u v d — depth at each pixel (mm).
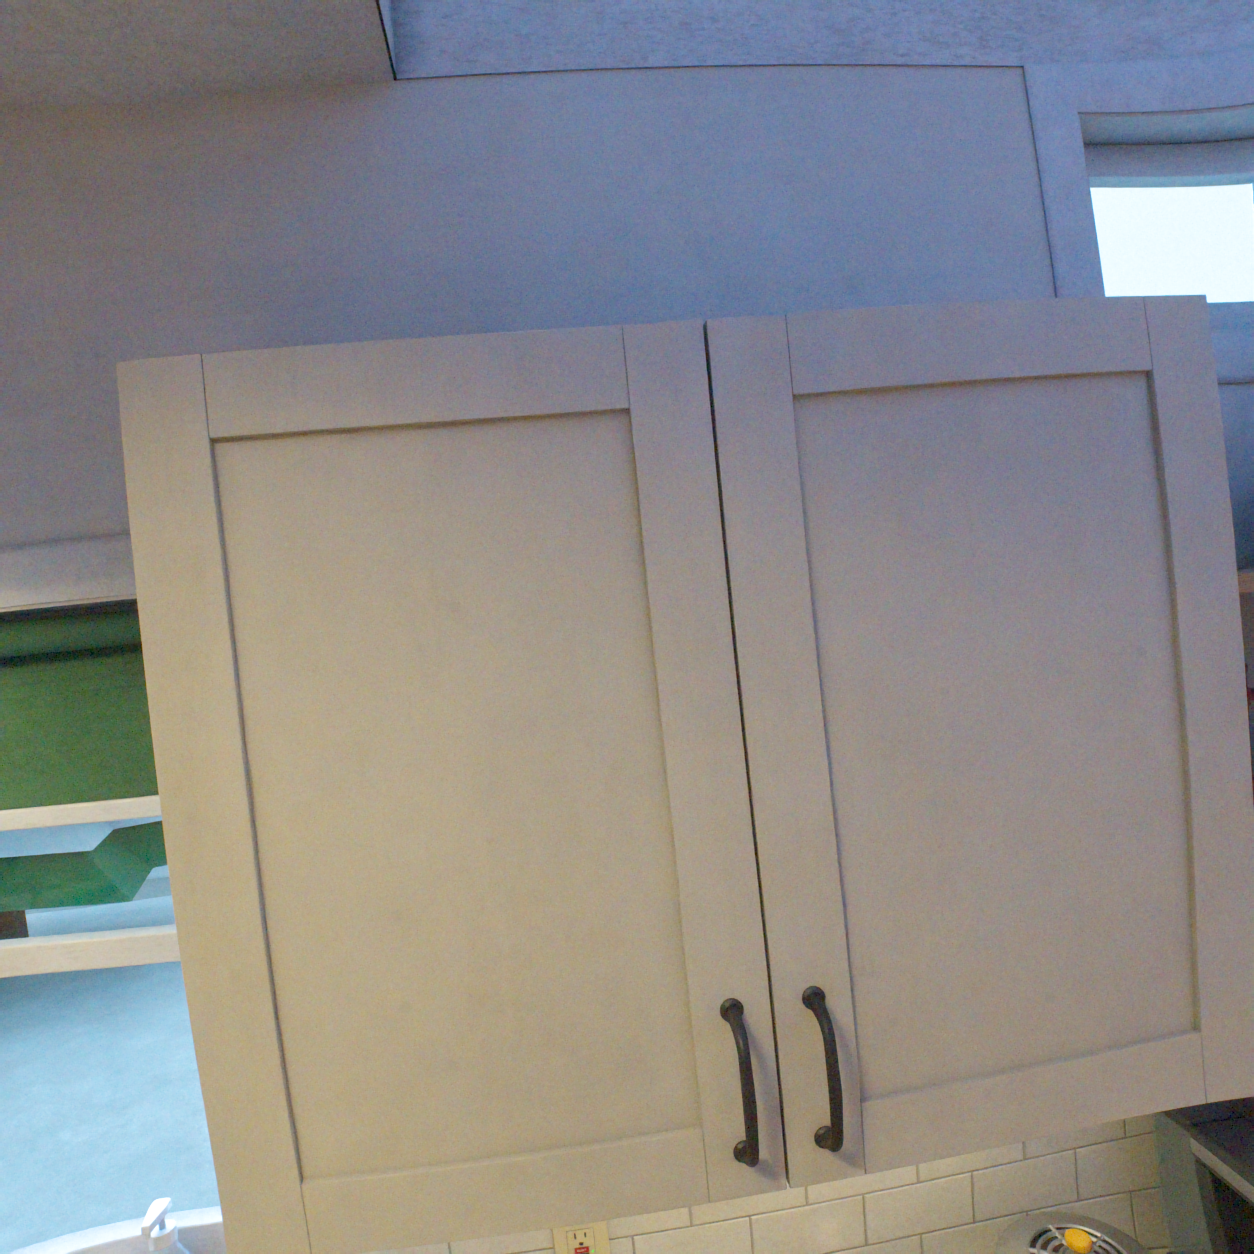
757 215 1111
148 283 1036
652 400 753
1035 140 1145
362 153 1061
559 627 753
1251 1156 969
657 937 763
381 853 739
